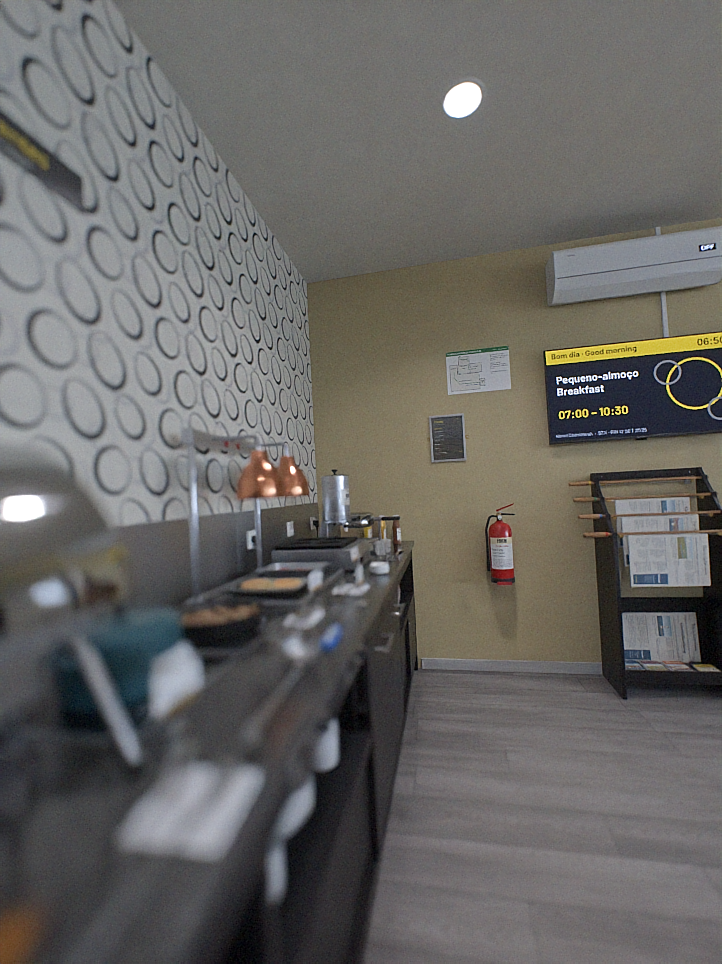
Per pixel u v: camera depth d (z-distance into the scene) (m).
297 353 2.769
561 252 2.492
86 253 1.119
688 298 2.535
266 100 1.613
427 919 1.170
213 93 1.572
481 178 2.091
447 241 2.621
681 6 1.346
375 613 1.278
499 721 2.149
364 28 1.375
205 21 1.327
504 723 2.128
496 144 1.883
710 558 2.393
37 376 0.964
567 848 1.374
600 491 2.506
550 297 2.624
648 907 1.164
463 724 2.140
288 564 1.786
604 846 1.373
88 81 1.152
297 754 0.645
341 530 2.977
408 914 1.187
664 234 2.393
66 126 1.074
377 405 2.932
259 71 1.499
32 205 0.971
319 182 2.063
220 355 1.788
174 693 0.577
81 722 0.663
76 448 1.057
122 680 0.698
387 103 1.654
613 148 1.935
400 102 1.652
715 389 2.431
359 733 1.199
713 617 2.393
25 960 0.316
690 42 1.463
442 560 2.828
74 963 0.313
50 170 1.019
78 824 0.454
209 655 0.937
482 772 1.771
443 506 2.830
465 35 1.412
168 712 0.560
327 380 3.011
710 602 2.415
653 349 2.502
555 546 2.680
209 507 1.640
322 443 3.013
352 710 1.222
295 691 0.744
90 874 0.390
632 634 2.518
